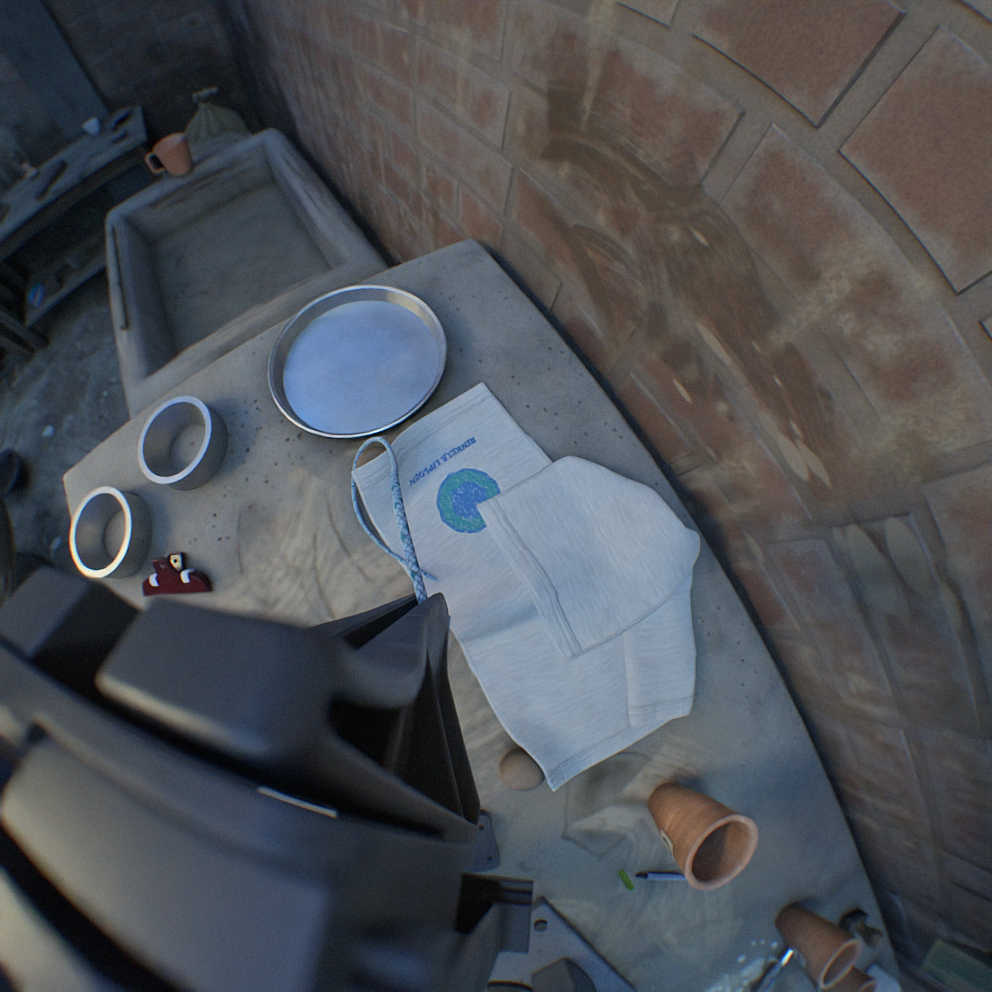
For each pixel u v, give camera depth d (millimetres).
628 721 330
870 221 123
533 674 334
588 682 336
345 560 345
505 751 318
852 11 60
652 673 330
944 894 177
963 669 160
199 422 353
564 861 294
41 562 945
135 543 303
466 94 305
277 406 374
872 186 111
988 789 137
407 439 355
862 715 278
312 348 390
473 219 463
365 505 334
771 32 94
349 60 415
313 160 946
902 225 110
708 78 140
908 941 231
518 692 329
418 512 358
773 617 363
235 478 352
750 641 363
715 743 334
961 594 155
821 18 72
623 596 350
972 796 153
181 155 752
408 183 552
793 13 79
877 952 248
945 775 182
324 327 397
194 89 1021
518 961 246
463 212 472
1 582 618
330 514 354
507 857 291
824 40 79
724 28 109
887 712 242
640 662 336
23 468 1016
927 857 205
